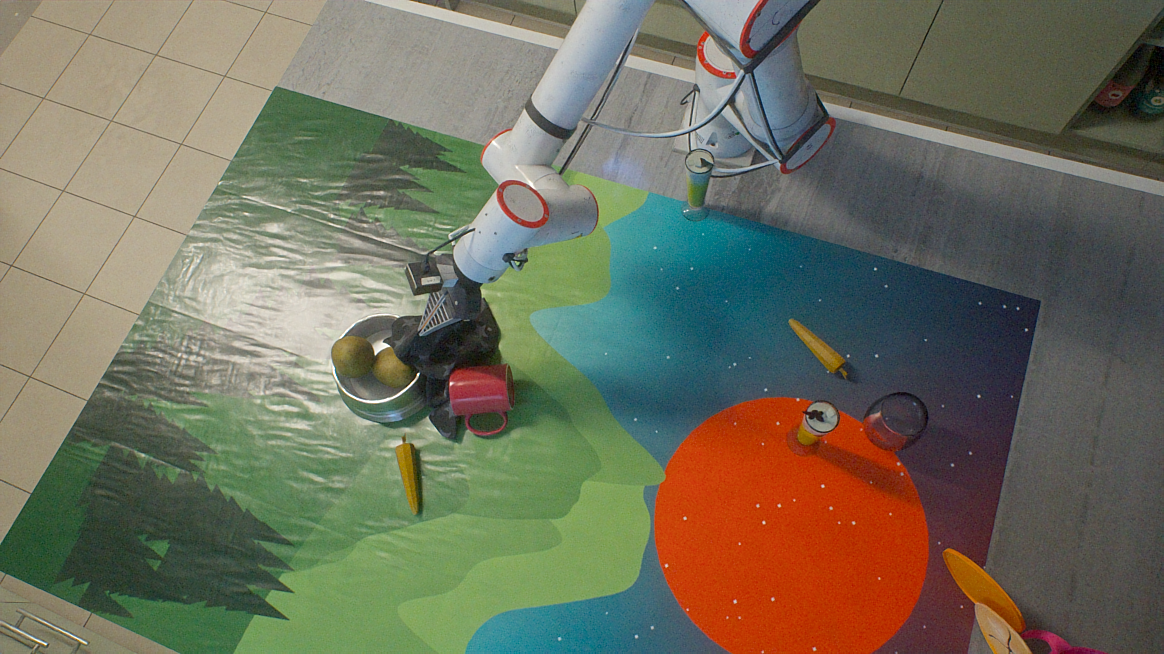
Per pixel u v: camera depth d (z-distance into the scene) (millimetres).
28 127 2808
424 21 1681
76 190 2693
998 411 1279
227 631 1276
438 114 1593
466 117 1584
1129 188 1393
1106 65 1974
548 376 1374
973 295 1351
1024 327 1323
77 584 1327
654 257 1434
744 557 1238
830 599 1205
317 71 1661
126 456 1398
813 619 1197
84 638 1937
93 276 2566
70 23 2962
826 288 1381
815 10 2161
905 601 1194
